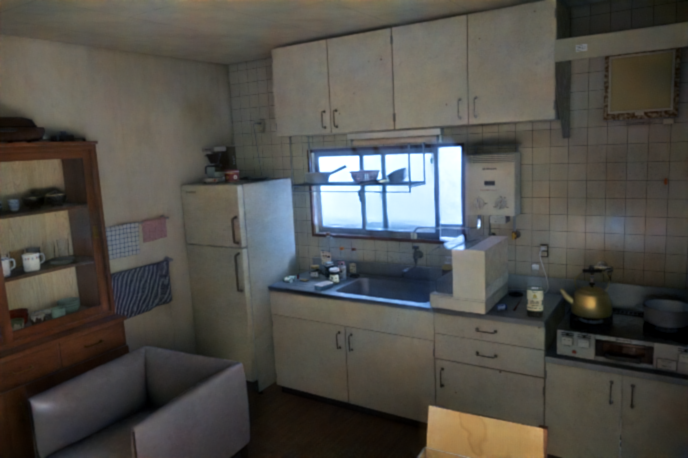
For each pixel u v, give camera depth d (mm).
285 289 3662
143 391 2783
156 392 2745
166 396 2704
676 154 2806
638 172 2913
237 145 4447
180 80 3977
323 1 2597
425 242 3654
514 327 2852
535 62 2769
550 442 2845
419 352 3188
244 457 2727
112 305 3181
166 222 3923
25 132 2723
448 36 2992
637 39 2451
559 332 2733
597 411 2690
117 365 2757
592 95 2974
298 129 3644
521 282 3328
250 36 3324
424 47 3076
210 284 3896
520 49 2799
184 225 3949
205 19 2835
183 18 2790
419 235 3707
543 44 2736
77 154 2987
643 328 2642
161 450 2202
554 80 2734
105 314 3145
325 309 3518
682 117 2767
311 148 4050
